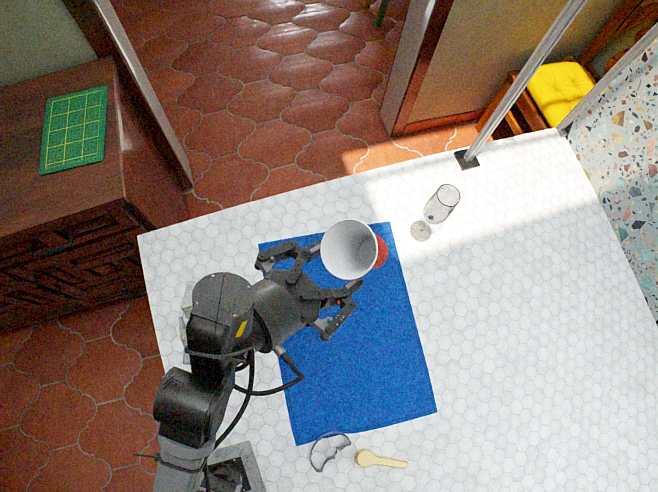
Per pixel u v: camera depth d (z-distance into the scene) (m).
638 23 1.294
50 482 1.365
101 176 0.846
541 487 0.807
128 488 1.384
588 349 0.918
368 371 0.872
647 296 0.961
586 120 1.014
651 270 0.930
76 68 0.942
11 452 1.387
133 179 0.991
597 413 0.867
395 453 0.822
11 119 0.882
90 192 0.832
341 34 2.160
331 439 0.825
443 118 1.918
